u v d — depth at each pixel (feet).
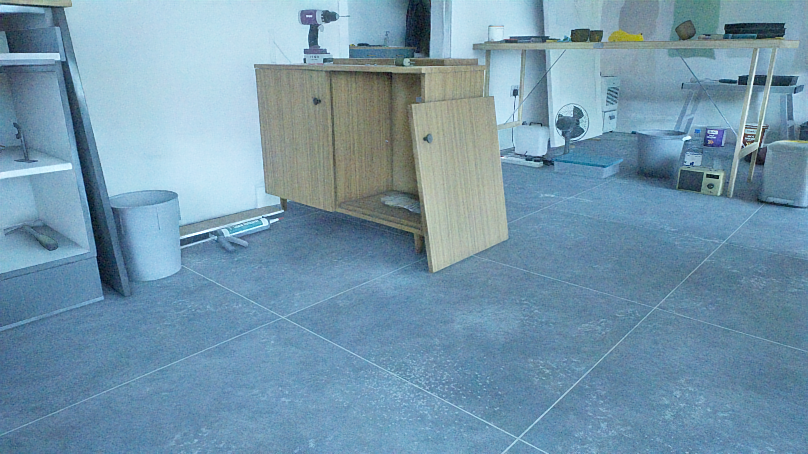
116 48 7.016
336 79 7.294
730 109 15.250
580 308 5.500
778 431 3.717
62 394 4.151
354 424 3.804
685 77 15.824
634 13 16.352
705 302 5.619
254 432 3.728
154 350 4.758
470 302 5.641
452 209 6.582
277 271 6.456
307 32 9.118
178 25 7.534
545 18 13.566
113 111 7.142
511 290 5.919
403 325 5.173
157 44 7.380
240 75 8.375
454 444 3.606
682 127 16.127
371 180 8.176
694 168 9.884
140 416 3.897
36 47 5.022
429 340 4.903
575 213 8.709
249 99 8.572
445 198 6.478
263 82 8.146
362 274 6.359
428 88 6.262
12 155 5.674
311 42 8.414
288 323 5.221
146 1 7.168
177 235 6.379
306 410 3.954
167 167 7.824
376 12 20.779
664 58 16.082
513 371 4.424
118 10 6.944
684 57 15.721
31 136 5.996
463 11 12.015
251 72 8.503
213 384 4.268
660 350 4.725
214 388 4.217
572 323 5.198
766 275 6.284
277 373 4.410
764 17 14.260
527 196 9.730
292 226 8.115
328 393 4.150
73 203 5.538
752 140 13.707
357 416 3.887
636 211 8.798
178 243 6.426
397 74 7.972
